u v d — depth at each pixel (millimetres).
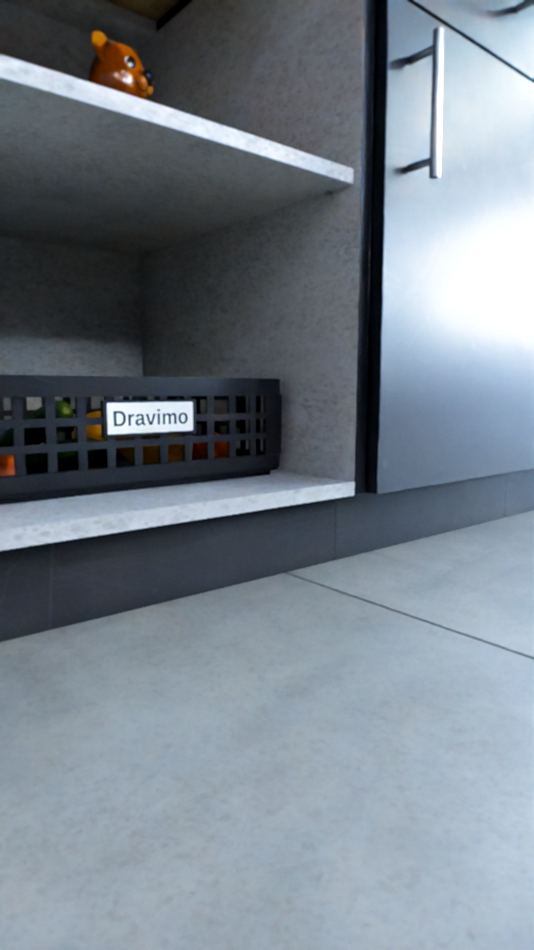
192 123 592
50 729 423
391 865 301
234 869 298
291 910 274
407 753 396
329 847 313
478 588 728
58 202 812
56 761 386
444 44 771
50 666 520
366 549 889
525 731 421
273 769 379
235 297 938
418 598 694
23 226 932
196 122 595
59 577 598
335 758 391
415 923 267
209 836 321
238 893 284
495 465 957
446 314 833
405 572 792
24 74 490
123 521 580
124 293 1140
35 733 417
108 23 1017
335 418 798
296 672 511
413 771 377
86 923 266
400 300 769
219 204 824
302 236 815
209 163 672
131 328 1157
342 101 740
